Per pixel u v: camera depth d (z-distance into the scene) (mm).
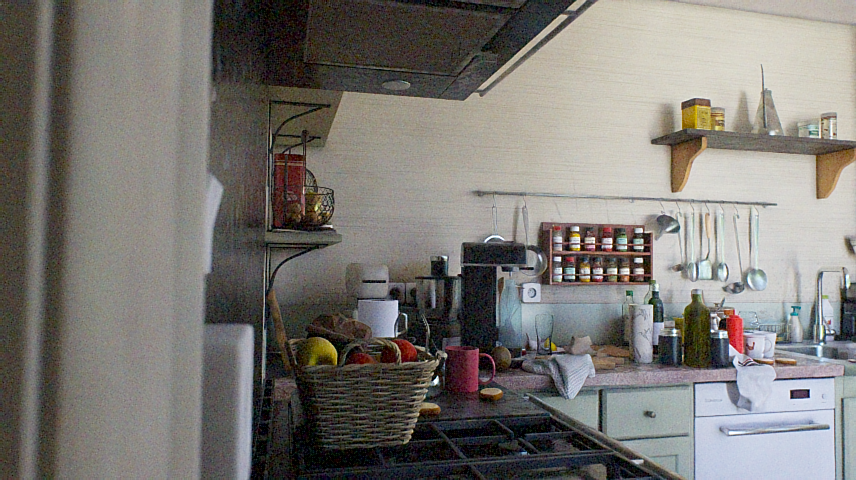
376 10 1014
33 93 121
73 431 125
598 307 2643
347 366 918
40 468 122
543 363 1934
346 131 2410
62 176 125
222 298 453
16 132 120
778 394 2130
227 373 249
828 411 2185
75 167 127
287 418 1262
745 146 2764
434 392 1331
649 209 2730
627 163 2711
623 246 2626
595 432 1200
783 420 2136
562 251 2538
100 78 132
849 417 2182
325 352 974
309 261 2356
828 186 2891
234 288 563
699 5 2834
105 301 133
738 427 2090
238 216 593
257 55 897
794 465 2140
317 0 978
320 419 932
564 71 2652
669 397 2006
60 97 126
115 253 136
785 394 2137
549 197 2613
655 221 2735
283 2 981
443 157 2504
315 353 967
